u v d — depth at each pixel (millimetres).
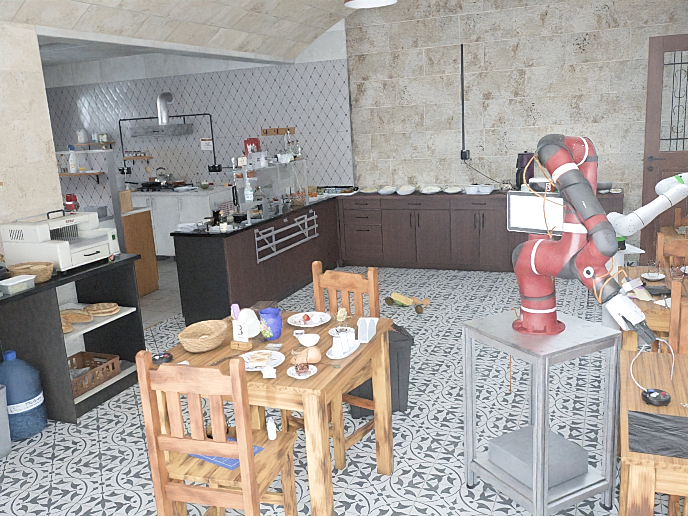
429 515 2690
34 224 3669
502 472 2709
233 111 7742
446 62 6639
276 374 2348
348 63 7053
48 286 3442
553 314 2533
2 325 3779
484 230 6472
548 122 6381
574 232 2282
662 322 2841
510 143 6572
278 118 7527
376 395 2928
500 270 6566
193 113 7971
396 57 6830
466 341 2704
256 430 2577
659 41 5657
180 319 5626
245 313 2778
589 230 2020
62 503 2937
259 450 2414
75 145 8554
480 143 6688
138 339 4262
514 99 6459
